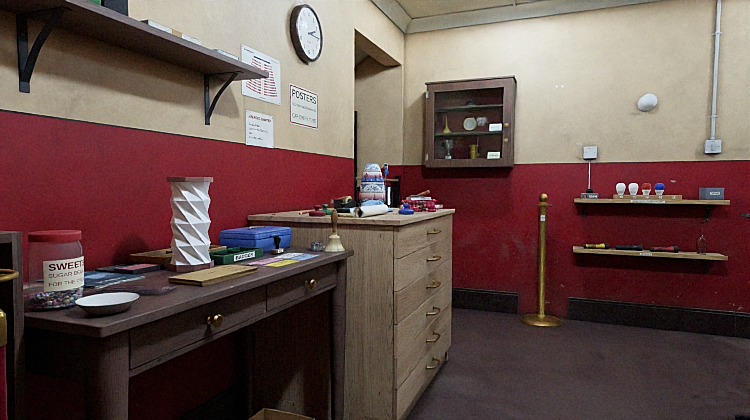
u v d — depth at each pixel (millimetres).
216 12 1865
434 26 3921
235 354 2017
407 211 2152
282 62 2304
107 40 1397
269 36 2199
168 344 1034
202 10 1794
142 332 969
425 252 2197
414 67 4019
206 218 1418
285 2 2320
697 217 3316
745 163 3205
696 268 3331
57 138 1294
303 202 2517
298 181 2465
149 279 1259
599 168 3527
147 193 1572
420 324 2142
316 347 1978
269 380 2072
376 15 3433
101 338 874
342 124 2942
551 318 3527
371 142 4139
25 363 979
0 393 662
